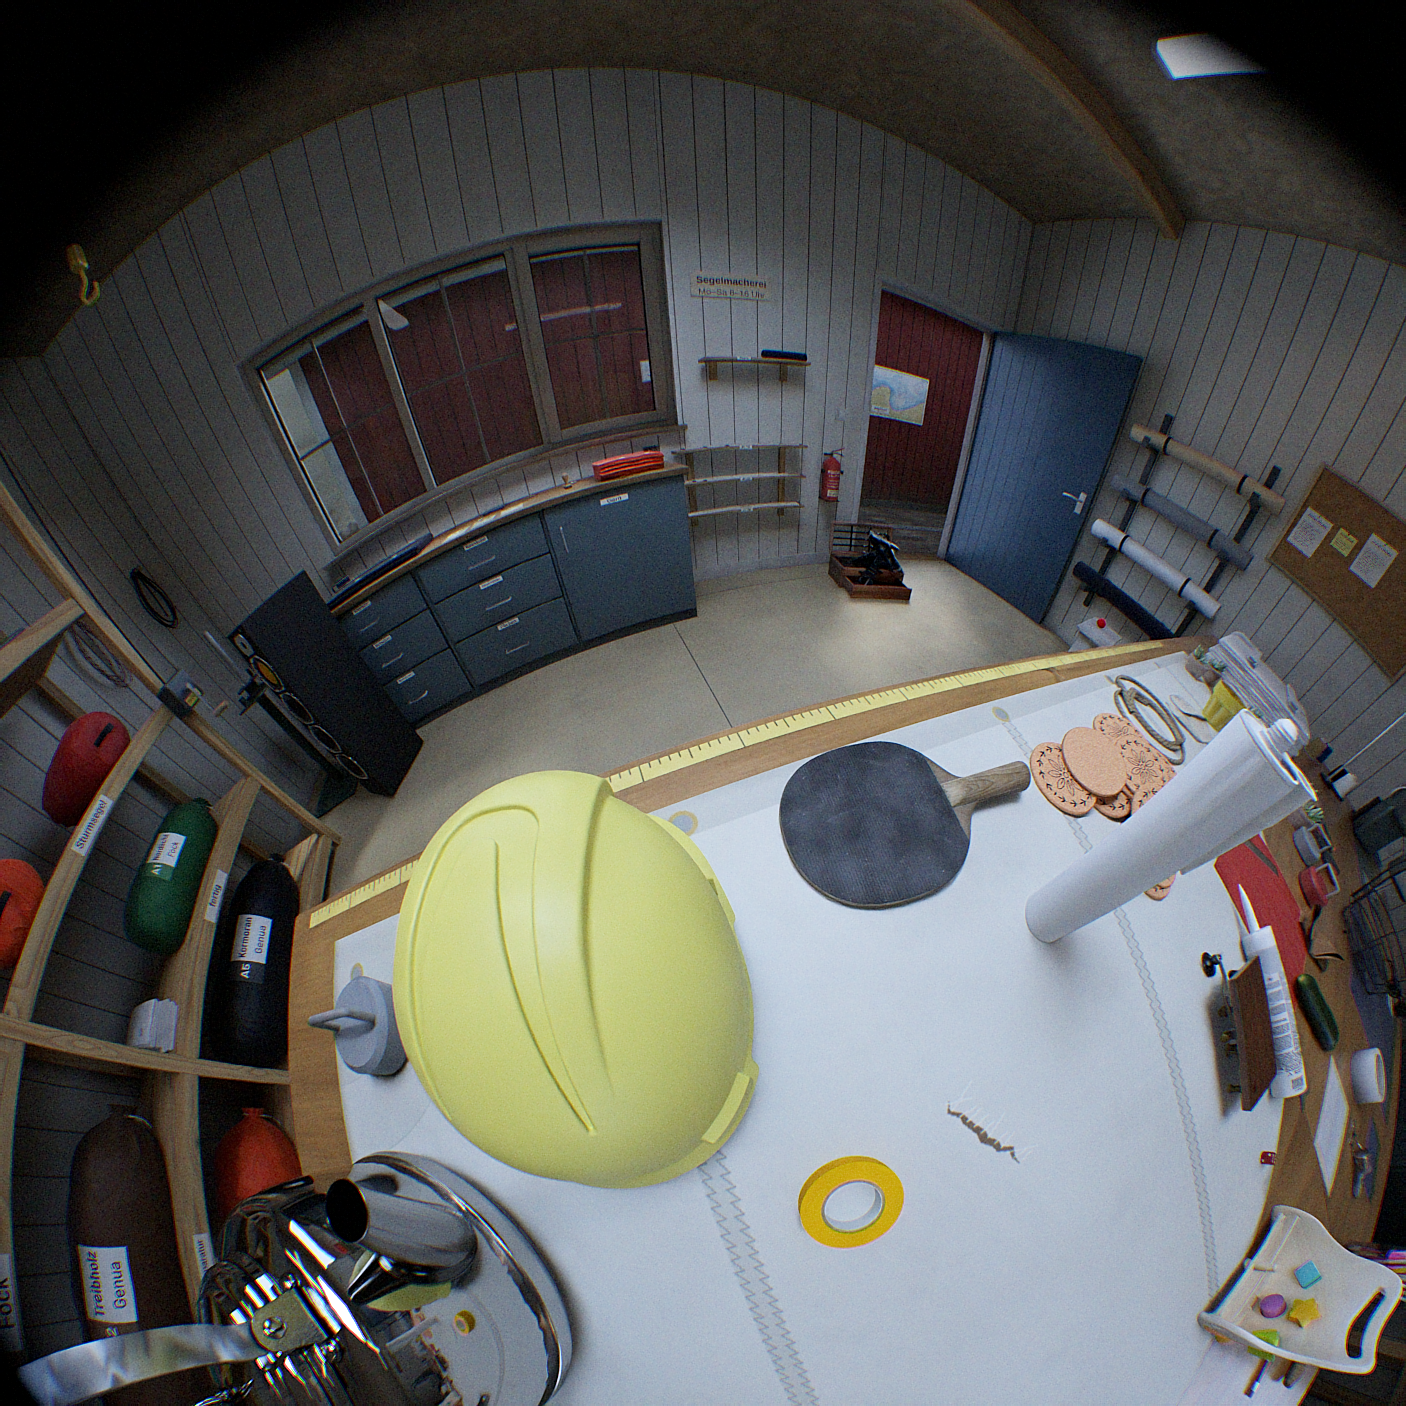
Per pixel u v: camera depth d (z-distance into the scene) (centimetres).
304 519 64.9
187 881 37.5
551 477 126.1
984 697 41.7
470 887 11.5
